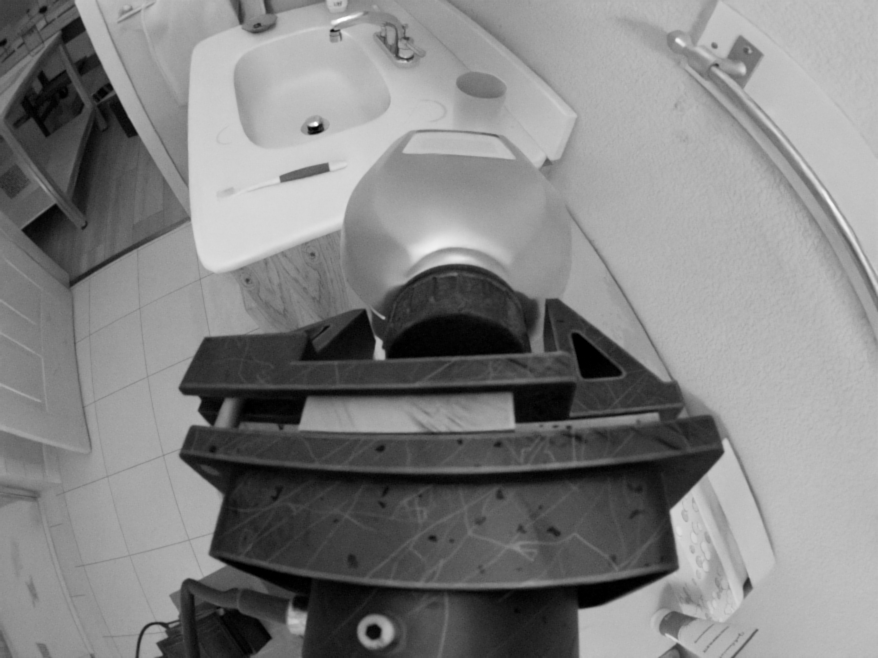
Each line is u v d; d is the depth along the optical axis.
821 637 0.223
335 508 0.061
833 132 0.162
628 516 0.053
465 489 0.061
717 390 0.421
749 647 0.379
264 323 0.629
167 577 0.951
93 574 0.886
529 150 0.548
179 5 0.604
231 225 0.466
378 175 0.159
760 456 0.365
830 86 0.152
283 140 0.710
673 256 0.428
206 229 0.462
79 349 1.215
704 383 0.442
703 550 0.339
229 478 0.068
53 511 0.943
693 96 0.298
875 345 0.190
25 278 0.939
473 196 0.138
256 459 0.065
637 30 0.313
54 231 1.426
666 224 0.419
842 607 0.202
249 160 0.511
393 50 0.617
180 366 1.240
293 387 0.076
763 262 0.303
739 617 0.413
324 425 0.072
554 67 0.469
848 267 0.194
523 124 0.560
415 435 0.066
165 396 1.193
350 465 0.063
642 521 0.052
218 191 0.470
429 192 0.141
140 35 0.664
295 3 0.848
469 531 0.056
